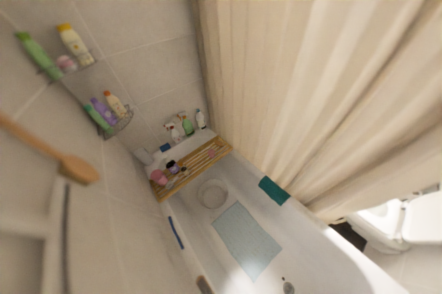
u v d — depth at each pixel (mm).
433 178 301
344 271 585
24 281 112
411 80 248
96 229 275
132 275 281
